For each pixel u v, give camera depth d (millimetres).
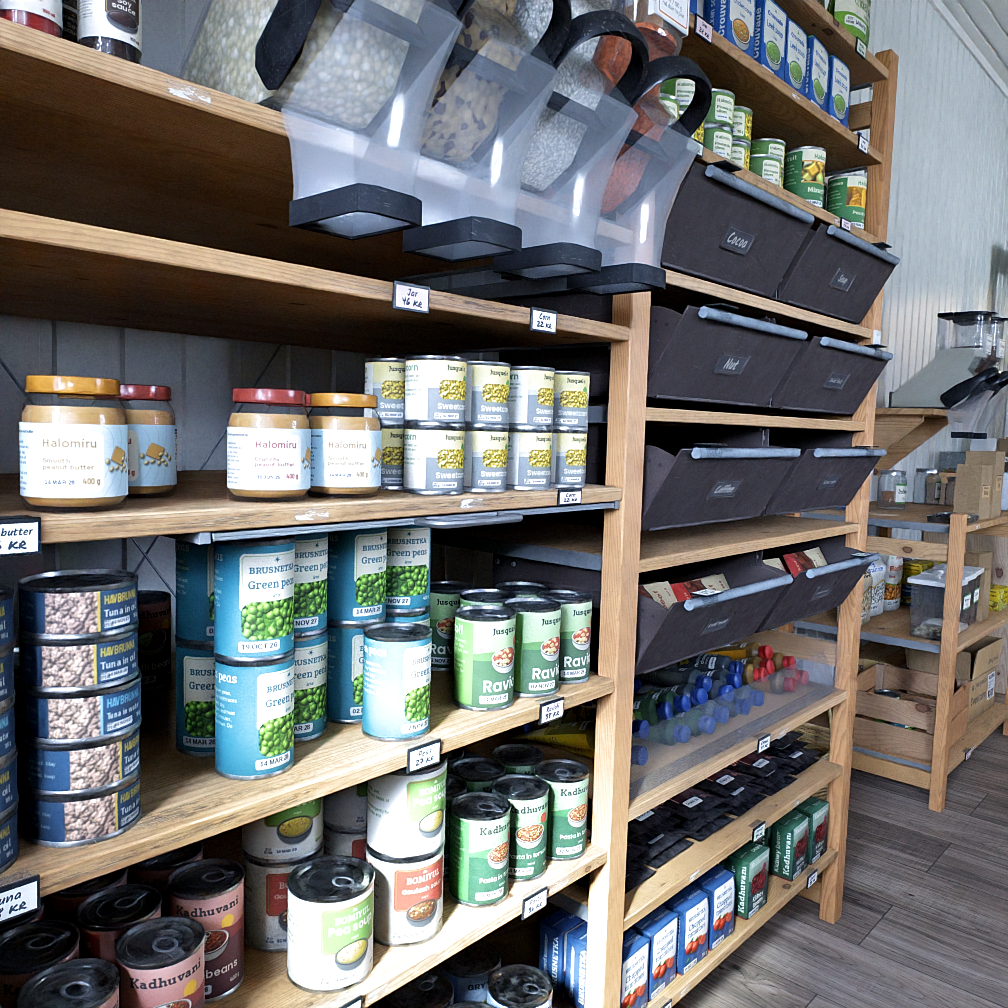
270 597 771
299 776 790
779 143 1452
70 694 637
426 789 914
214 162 785
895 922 1832
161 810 714
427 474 890
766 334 1282
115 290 784
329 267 1299
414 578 990
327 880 875
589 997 1184
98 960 712
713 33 1181
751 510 1406
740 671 1636
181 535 700
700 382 1238
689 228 1158
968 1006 1567
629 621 1141
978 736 2685
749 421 1353
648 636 1164
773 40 1339
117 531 630
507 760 1175
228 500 763
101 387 630
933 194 3474
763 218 1261
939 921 1841
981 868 2076
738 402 1354
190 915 814
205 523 681
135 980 709
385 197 658
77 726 641
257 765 778
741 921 1528
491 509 927
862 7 1577
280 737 790
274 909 903
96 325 1099
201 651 821
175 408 1193
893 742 2523
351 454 802
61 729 639
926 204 3434
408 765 862
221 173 819
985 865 2091
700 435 1515
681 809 1463
